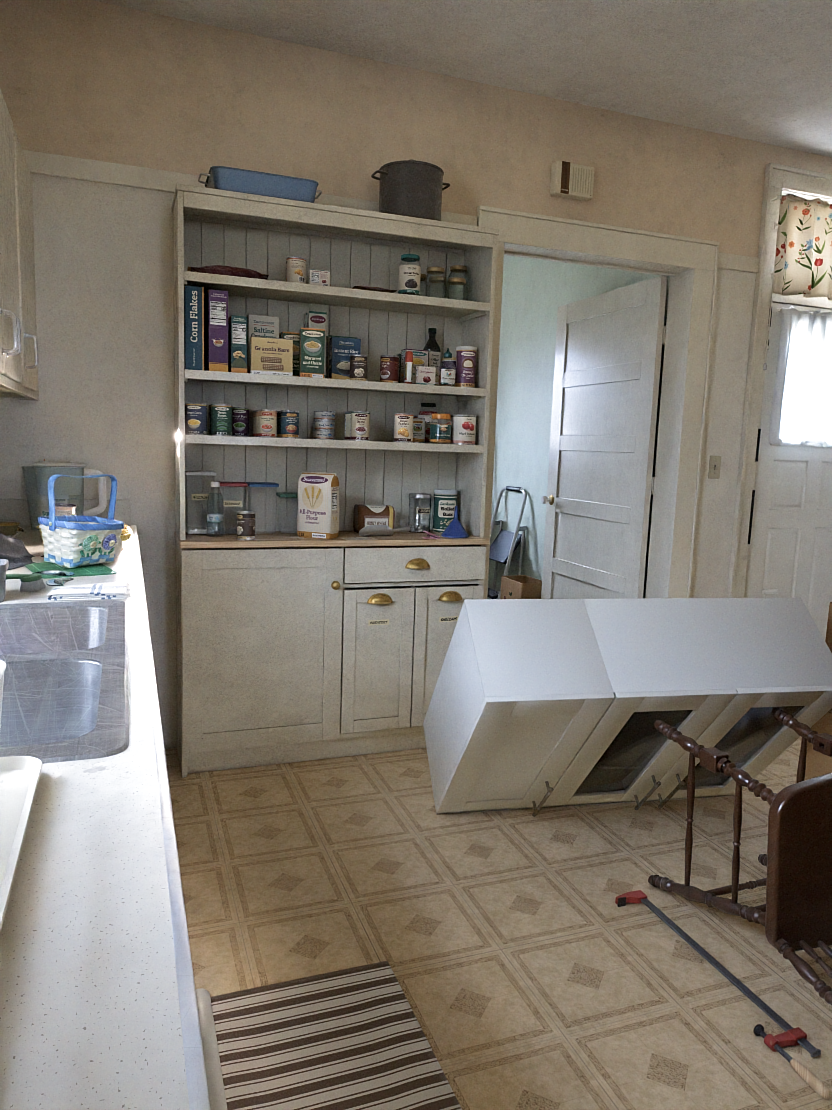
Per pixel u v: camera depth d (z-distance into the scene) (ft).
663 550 12.884
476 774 8.084
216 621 9.354
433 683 10.470
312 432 10.415
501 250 10.946
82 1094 1.313
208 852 7.817
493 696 6.968
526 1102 4.948
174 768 9.781
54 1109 1.282
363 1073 5.109
